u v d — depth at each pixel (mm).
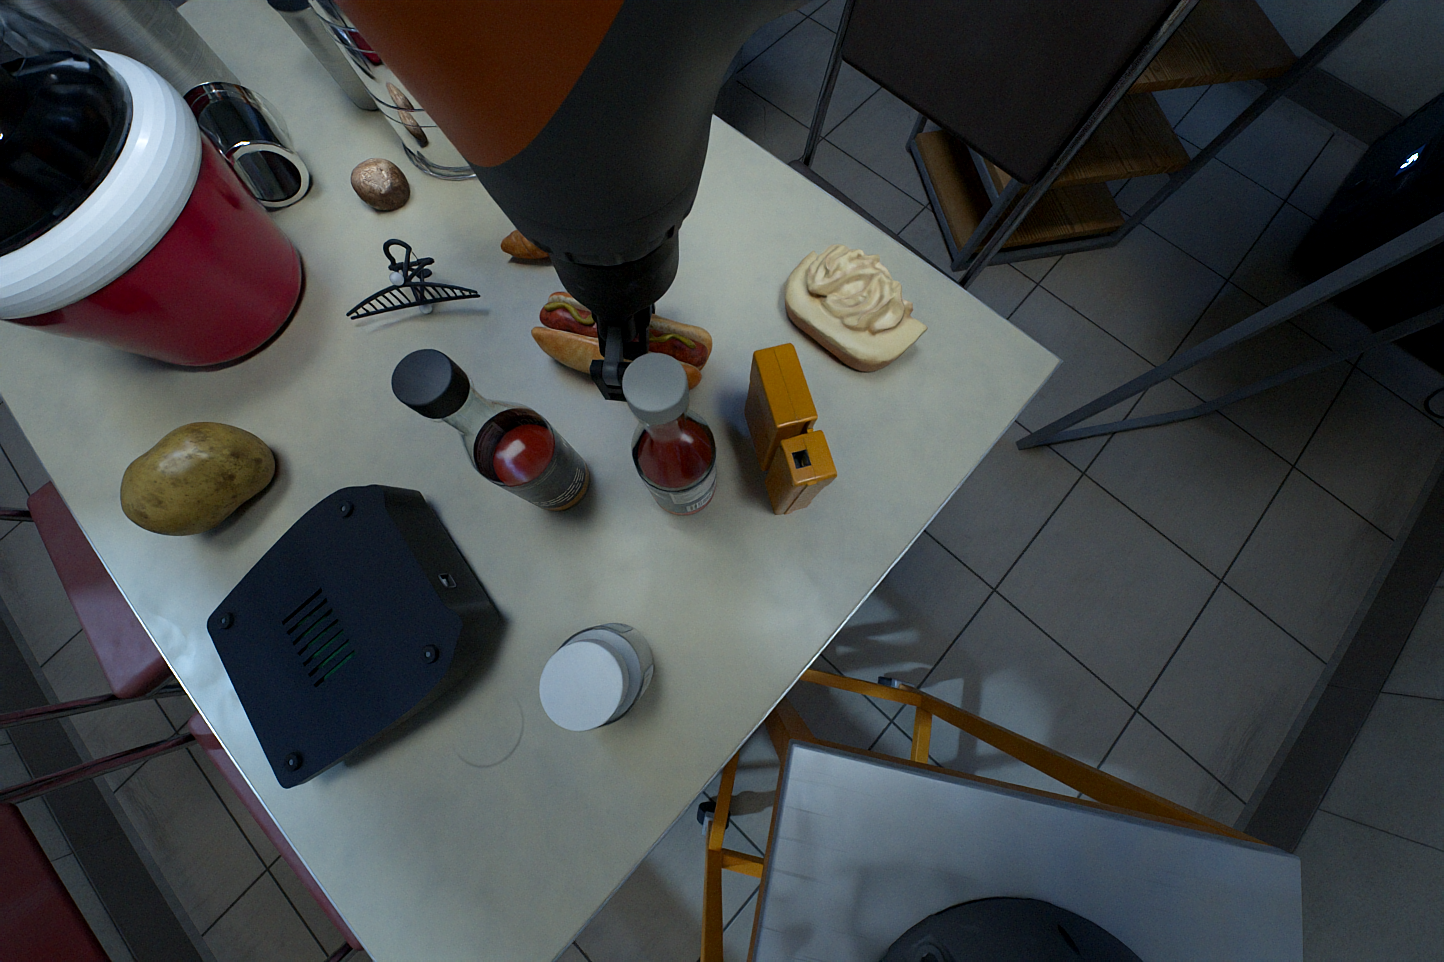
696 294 428
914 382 402
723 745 335
